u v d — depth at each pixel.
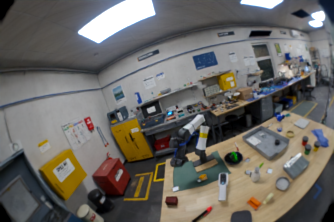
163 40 2.299
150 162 2.559
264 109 1.952
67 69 1.621
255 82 2.468
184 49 2.460
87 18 0.817
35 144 0.722
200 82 2.648
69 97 1.624
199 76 2.612
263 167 0.509
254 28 2.046
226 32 2.225
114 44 1.840
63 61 1.323
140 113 2.763
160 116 2.417
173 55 2.517
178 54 2.455
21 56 0.398
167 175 0.874
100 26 1.107
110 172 1.597
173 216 0.475
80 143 1.623
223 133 2.588
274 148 0.575
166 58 2.497
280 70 2.278
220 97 2.707
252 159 0.633
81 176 1.154
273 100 2.344
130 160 2.708
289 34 1.741
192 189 0.643
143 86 2.754
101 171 1.628
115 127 2.484
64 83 1.524
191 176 0.767
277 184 0.326
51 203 0.511
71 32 0.861
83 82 2.116
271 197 0.285
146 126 2.358
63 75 1.505
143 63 2.604
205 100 2.754
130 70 2.663
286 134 0.582
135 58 2.577
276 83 2.059
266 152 0.599
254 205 0.314
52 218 0.328
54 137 1.106
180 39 2.396
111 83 2.723
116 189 1.554
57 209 0.482
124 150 2.636
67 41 0.961
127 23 1.342
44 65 0.986
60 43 0.888
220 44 2.345
